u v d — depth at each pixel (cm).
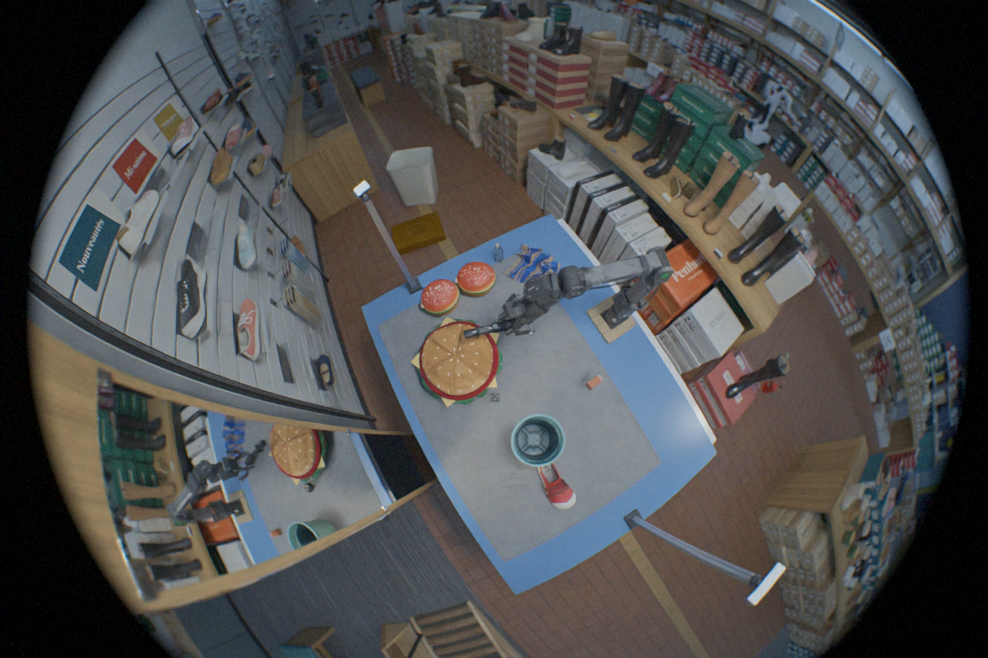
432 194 249.5
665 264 72.3
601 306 115.4
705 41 299.8
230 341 76.6
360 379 199.0
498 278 122.4
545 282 74.2
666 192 159.0
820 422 158.8
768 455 158.3
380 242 245.7
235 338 80.3
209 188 80.9
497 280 122.0
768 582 18.7
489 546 82.4
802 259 101.7
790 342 195.7
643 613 119.0
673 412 98.4
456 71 241.3
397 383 106.6
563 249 127.5
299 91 279.5
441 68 241.7
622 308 99.1
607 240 191.3
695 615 107.6
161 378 39.0
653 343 110.0
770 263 117.6
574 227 221.7
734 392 145.7
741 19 195.7
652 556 140.7
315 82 177.0
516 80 210.3
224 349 71.5
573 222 219.1
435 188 251.7
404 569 144.2
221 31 68.8
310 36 357.9
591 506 86.9
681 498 156.7
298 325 141.9
